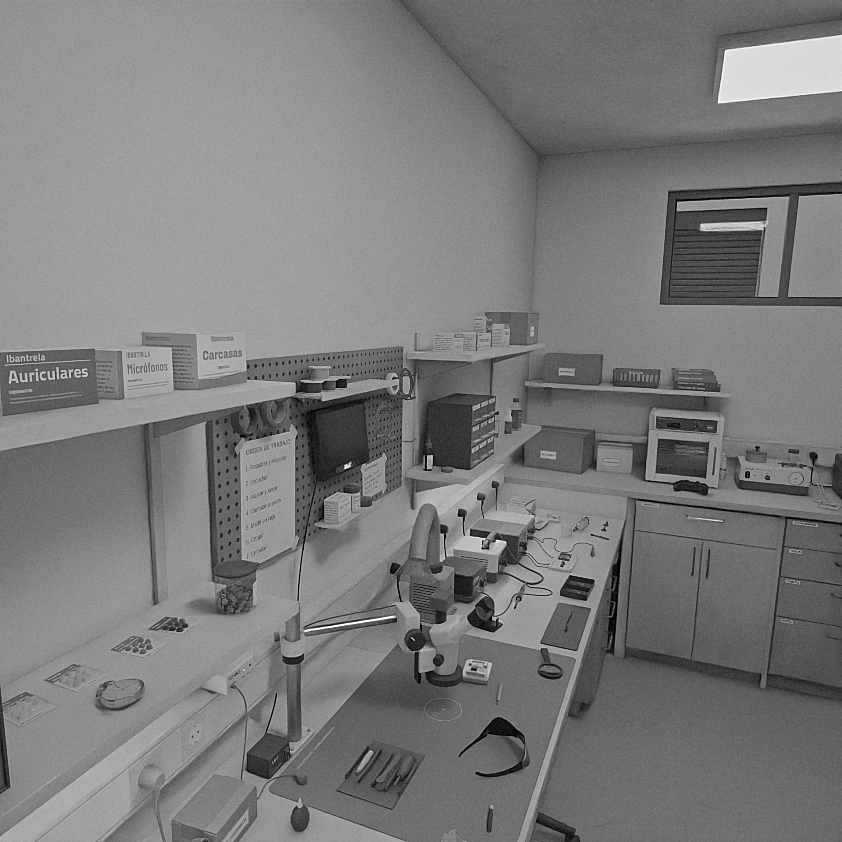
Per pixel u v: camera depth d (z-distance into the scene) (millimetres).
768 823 2202
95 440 1001
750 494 3042
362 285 1777
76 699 853
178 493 1179
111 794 1022
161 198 1085
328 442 1570
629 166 3414
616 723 2732
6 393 697
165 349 910
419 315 2172
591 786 2361
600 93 2573
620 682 3041
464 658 1795
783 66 2177
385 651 1830
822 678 2885
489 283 2901
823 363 3206
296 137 1431
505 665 1763
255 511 1371
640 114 2827
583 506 3163
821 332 3189
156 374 898
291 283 1459
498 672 1728
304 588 1620
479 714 1544
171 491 1162
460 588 2141
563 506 3202
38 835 904
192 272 1166
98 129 961
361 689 1638
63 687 878
